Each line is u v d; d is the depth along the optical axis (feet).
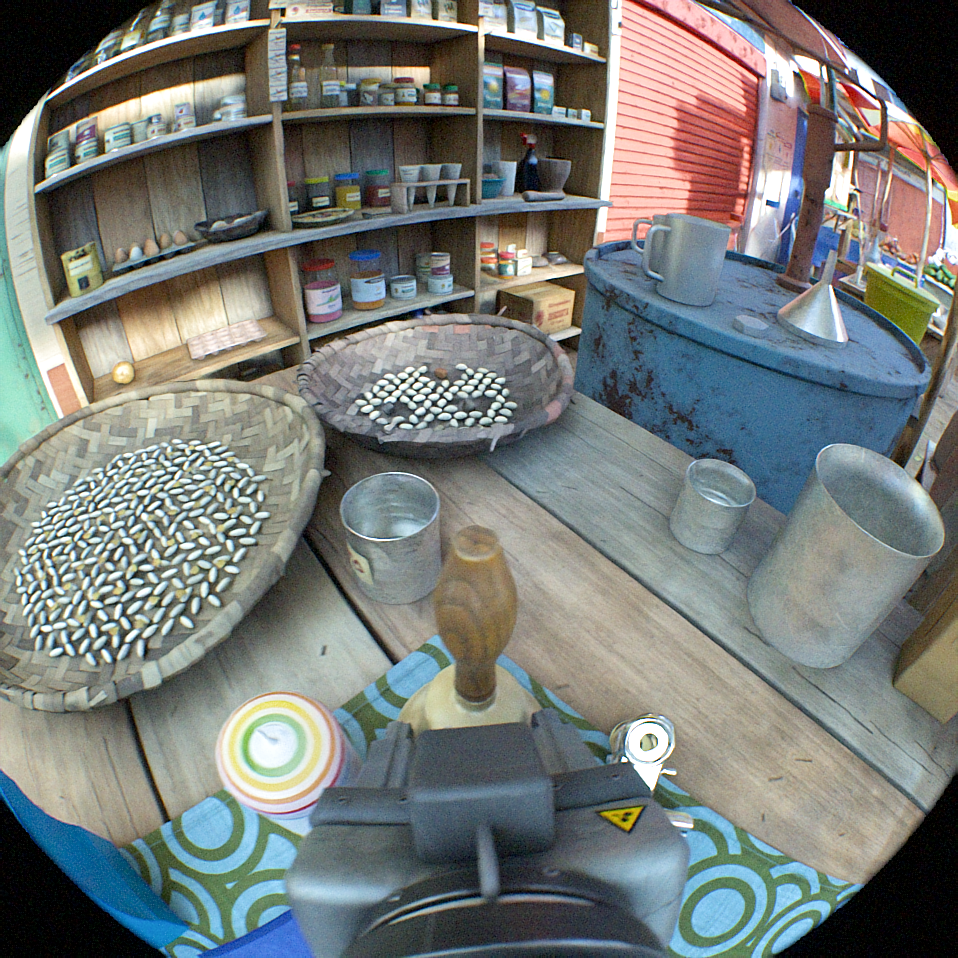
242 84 3.511
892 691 0.724
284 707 0.532
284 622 0.928
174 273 3.354
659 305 1.583
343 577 1.028
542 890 0.221
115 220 3.520
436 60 4.440
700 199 10.236
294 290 4.389
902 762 0.576
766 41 7.858
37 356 3.660
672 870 0.250
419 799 0.281
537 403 1.561
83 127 2.427
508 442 1.317
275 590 0.991
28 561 0.972
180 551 1.051
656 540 1.122
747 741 0.712
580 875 0.243
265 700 0.539
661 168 8.791
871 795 0.548
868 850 0.437
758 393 1.475
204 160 3.791
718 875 0.514
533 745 0.344
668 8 5.819
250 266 4.796
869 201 19.350
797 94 10.252
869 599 0.666
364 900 0.242
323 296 4.792
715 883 0.503
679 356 1.617
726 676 0.825
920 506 0.721
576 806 0.347
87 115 2.567
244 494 1.223
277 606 0.958
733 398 1.540
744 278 2.281
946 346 3.169
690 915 0.464
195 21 2.231
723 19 6.501
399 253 5.933
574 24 4.855
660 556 1.081
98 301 3.015
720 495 1.155
